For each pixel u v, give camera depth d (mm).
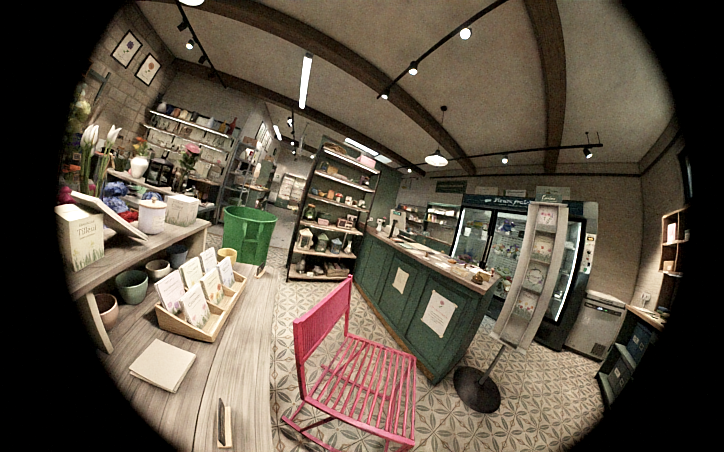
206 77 1374
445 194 3692
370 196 2398
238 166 2439
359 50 1191
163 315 107
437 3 574
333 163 2014
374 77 1390
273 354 587
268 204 5776
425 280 1028
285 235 2957
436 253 1480
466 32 564
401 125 2493
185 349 105
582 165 1182
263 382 144
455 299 784
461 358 826
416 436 255
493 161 2510
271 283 483
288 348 679
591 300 582
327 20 865
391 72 1415
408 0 609
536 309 461
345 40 1084
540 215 624
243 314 285
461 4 519
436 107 1774
